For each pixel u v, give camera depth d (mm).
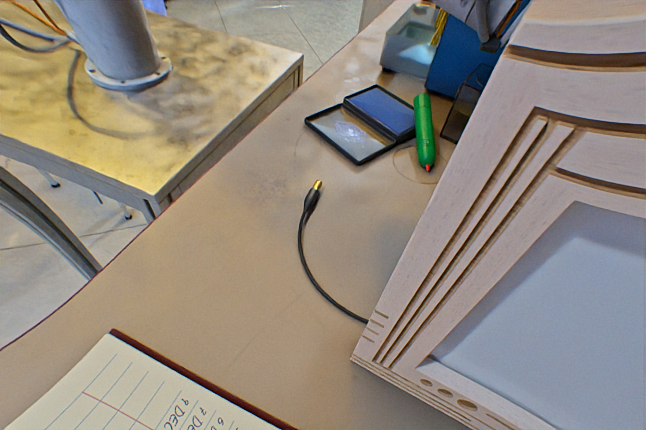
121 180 397
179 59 587
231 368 256
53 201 1470
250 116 535
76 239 779
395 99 490
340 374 260
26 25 582
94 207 1468
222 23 2759
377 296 304
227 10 2935
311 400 247
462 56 472
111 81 509
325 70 555
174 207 350
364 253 333
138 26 483
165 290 292
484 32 293
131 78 516
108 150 428
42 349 255
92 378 232
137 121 469
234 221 345
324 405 246
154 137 451
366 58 595
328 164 411
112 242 1364
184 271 305
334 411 244
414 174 412
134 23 477
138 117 475
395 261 330
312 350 270
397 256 334
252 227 342
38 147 420
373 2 1407
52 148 421
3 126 435
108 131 451
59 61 541
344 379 258
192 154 435
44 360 251
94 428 216
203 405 227
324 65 566
